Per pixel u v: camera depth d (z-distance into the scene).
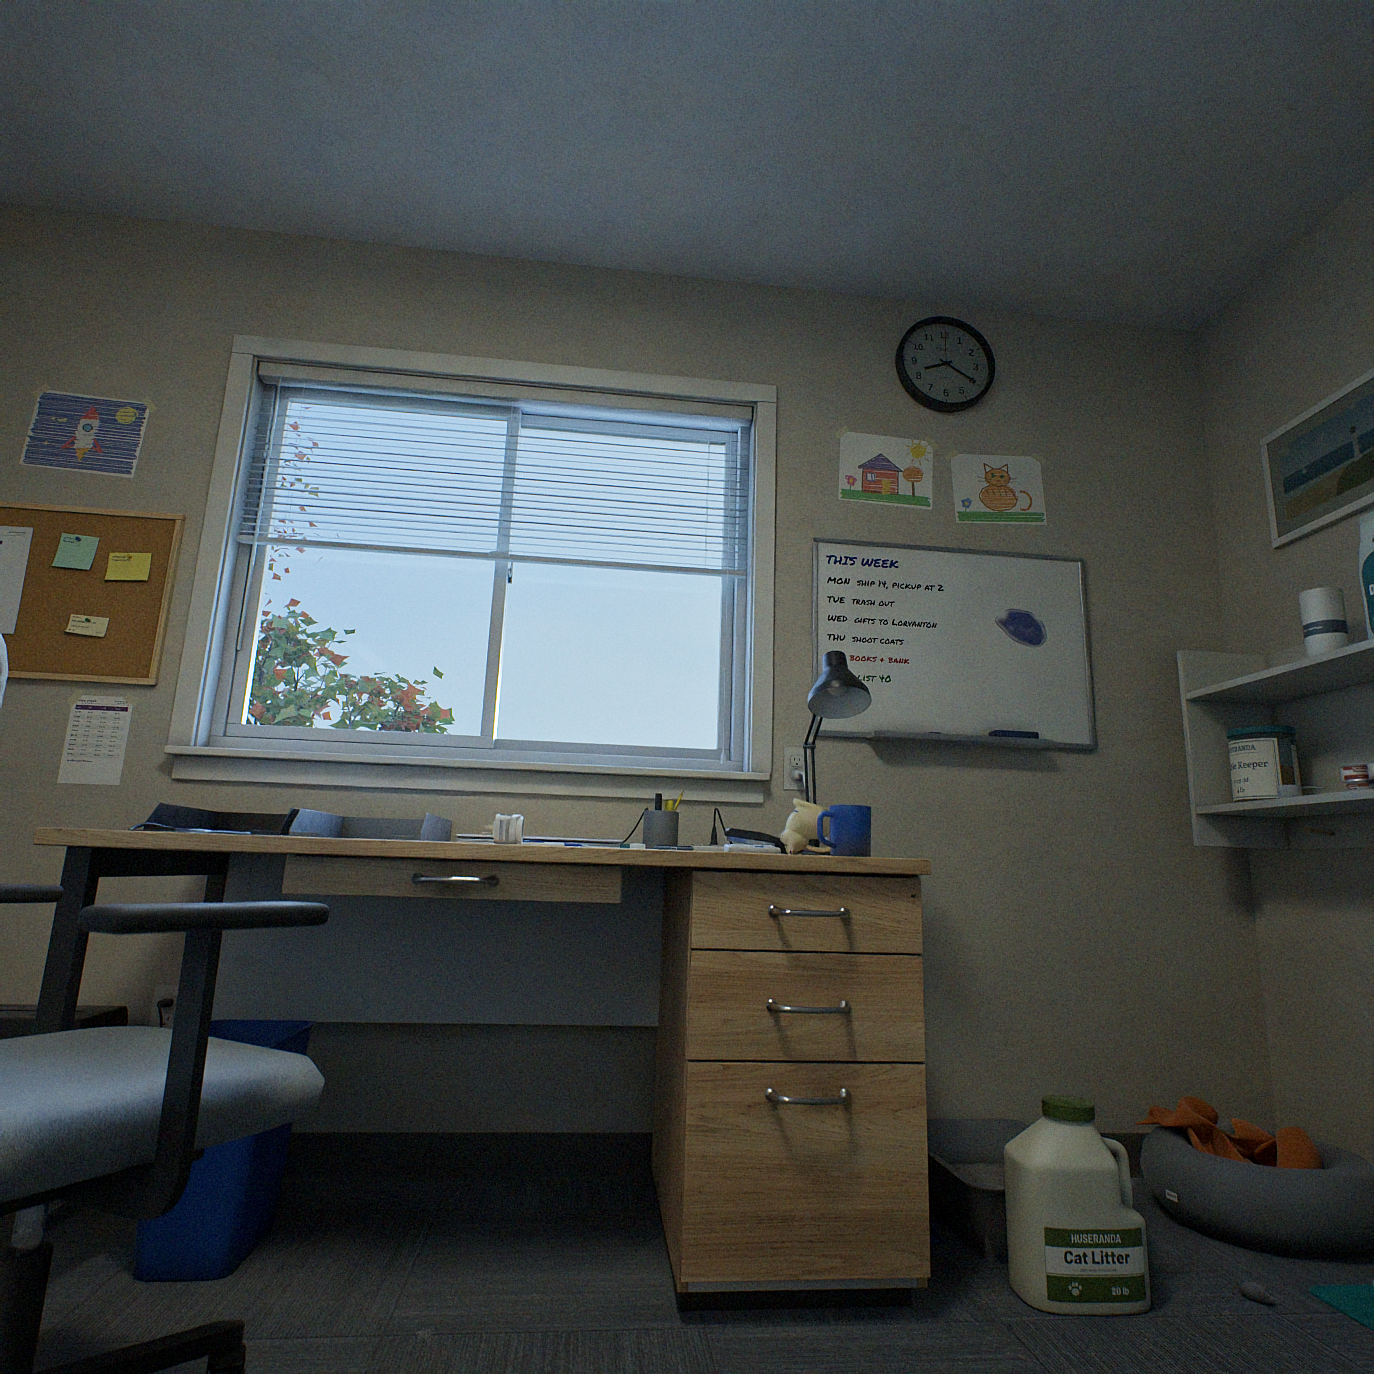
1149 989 2.284
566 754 2.298
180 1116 0.861
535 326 2.479
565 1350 1.311
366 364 2.378
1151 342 2.718
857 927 1.535
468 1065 2.053
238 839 1.426
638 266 2.536
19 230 2.357
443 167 2.199
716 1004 1.480
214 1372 1.156
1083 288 2.567
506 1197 1.906
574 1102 2.063
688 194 2.260
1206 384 2.677
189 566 2.221
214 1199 1.504
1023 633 2.440
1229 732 2.205
